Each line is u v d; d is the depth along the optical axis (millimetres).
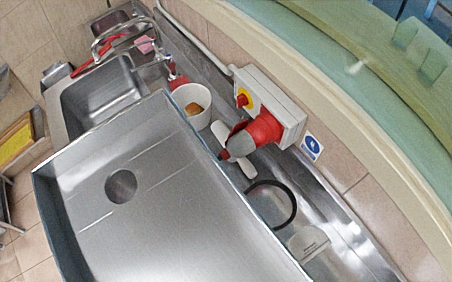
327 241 633
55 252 219
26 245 1329
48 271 1251
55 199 296
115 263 256
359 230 542
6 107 1235
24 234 1371
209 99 812
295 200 698
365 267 584
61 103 928
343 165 526
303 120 548
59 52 1321
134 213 292
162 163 329
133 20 737
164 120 364
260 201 711
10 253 1260
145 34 1131
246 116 805
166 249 270
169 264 260
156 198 303
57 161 294
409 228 397
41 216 238
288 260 232
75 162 321
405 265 445
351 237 594
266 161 776
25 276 1185
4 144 1296
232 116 864
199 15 745
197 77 962
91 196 302
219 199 303
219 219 290
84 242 267
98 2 1267
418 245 383
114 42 1146
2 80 1000
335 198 587
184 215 293
